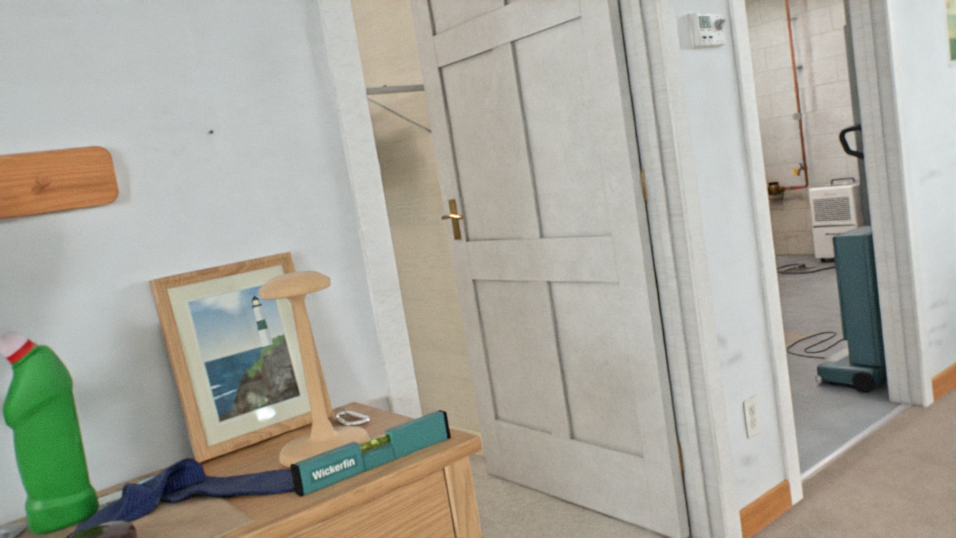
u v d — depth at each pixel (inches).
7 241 44.10
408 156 126.90
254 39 53.23
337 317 56.93
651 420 89.32
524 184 98.80
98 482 46.90
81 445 41.34
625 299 88.85
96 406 46.87
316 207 55.98
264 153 53.59
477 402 116.86
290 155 54.78
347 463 41.61
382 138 131.93
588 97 88.05
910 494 92.11
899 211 115.28
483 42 99.71
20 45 44.59
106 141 47.37
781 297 207.10
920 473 96.90
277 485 41.67
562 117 91.91
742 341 88.69
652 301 86.52
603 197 89.22
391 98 127.47
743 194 89.11
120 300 47.77
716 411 84.57
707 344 83.70
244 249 52.65
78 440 41.14
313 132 55.89
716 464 85.14
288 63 54.76
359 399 57.99
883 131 114.84
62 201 45.18
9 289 44.13
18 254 44.43
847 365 131.10
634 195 84.85
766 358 91.69
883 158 115.13
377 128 132.55
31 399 39.51
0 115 43.95
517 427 110.11
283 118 54.48
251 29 53.11
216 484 43.34
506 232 104.40
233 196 52.21
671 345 87.11
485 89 102.05
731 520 86.09
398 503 42.22
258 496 41.16
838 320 174.83
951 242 125.01
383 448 42.95
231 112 52.19
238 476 44.15
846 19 150.78
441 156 111.85
